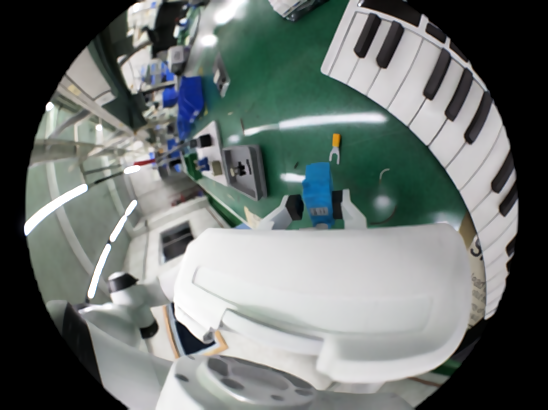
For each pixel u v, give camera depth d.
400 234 0.058
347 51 0.068
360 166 0.142
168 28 0.445
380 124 0.104
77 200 1.270
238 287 0.081
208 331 0.074
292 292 0.066
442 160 0.054
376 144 0.117
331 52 0.077
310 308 0.057
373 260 0.057
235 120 0.314
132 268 2.511
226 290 0.082
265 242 0.095
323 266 0.068
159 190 5.683
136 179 4.864
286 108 0.188
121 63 0.285
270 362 1.080
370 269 0.055
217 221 4.128
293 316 0.057
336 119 0.140
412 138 0.084
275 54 0.148
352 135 0.134
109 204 2.846
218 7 0.133
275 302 0.066
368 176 0.138
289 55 0.134
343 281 0.058
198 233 3.682
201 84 0.408
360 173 0.145
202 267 0.105
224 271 0.091
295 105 0.174
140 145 4.547
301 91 0.155
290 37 0.114
